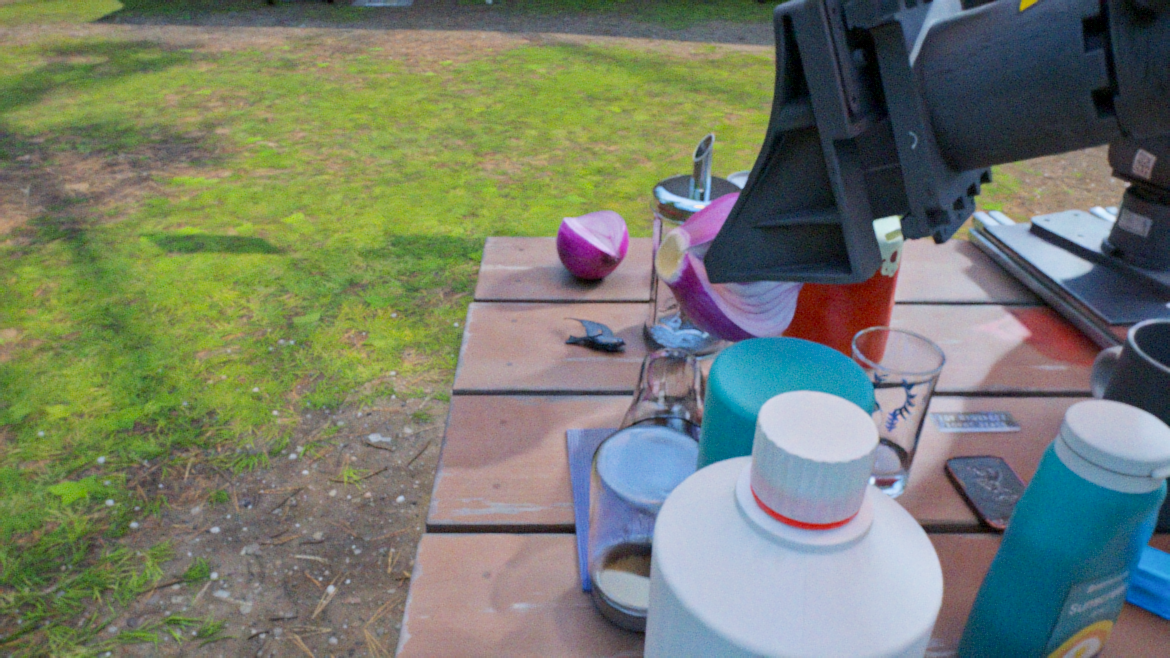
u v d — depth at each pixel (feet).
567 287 2.629
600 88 14.027
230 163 10.633
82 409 6.113
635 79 14.571
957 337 2.401
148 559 4.872
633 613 1.469
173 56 15.542
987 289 2.660
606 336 2.313
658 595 0.792
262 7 19.908
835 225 1.038
